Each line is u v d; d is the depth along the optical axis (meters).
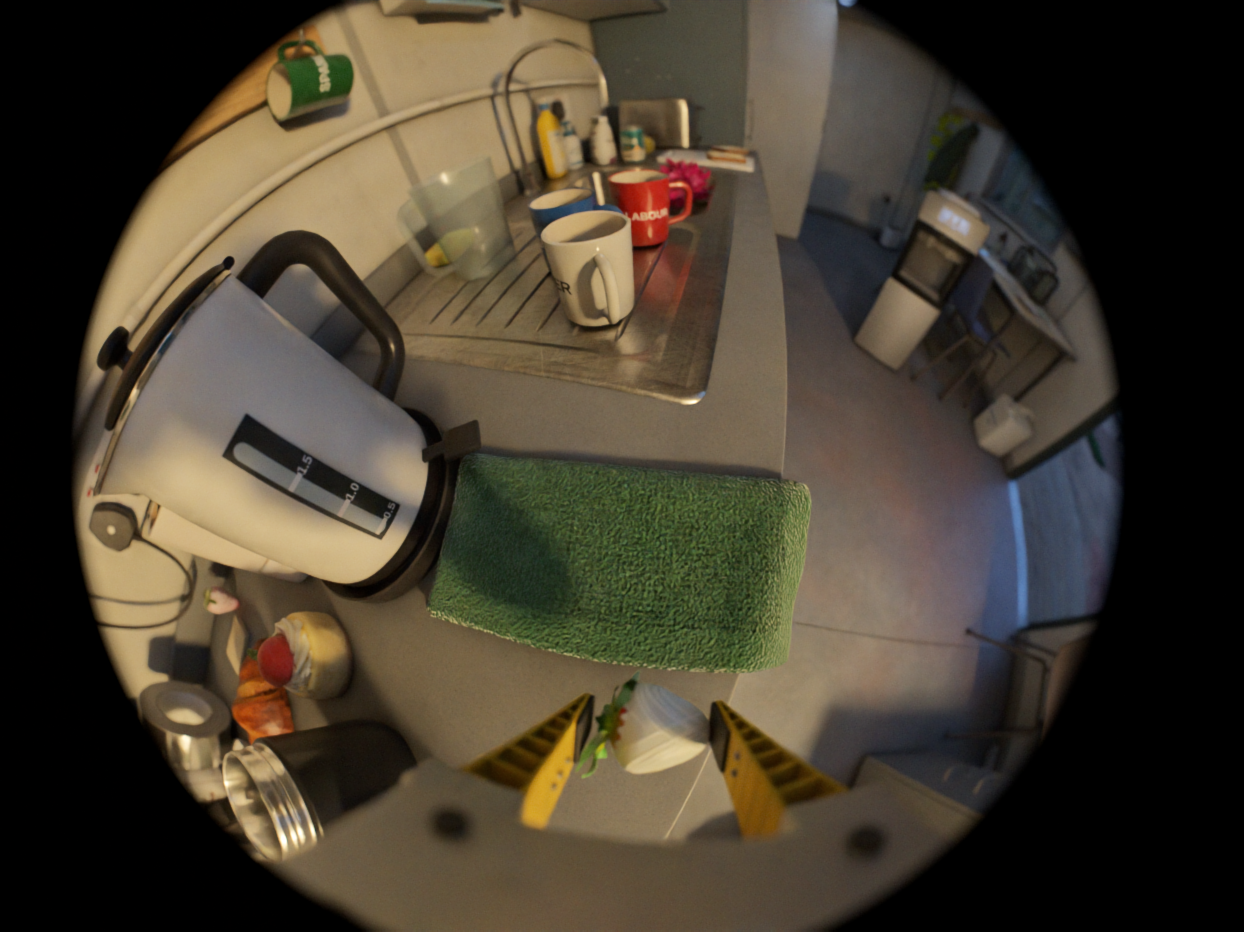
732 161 0.576
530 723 0.151
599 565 0.185
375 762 0.105
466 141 0.407
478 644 0.178
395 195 0.349
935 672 0.603
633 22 0.390
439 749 0.143
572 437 0.240
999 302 0.809
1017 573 0.608
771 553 0.168
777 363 0.246
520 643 0.176
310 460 0.116
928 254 0.741
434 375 0.302
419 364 0.316
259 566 0.163
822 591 0.883
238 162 0.104
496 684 0.165
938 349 1.262
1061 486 0.625
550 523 0.200
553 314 0.321
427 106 0.275
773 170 1.509
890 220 1.822
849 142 1.401
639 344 0.281
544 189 0.578
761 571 0.165
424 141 0.332
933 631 0.683
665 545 0.185
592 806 0.119
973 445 0.956
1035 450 0.619
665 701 0.101
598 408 0.249
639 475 0.209
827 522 0.988
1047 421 0.534
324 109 0.154
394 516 0.172
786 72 0.795
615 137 0.861
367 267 0.370
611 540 0.191
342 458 0.135
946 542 0.817
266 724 0.117
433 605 0.183
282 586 0.213
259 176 0.141
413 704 0.159
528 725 0.150
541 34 0.339
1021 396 0.699
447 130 0.355
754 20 0.531
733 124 0.669
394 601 0.197
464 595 0.184
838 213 2.114
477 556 0.197
